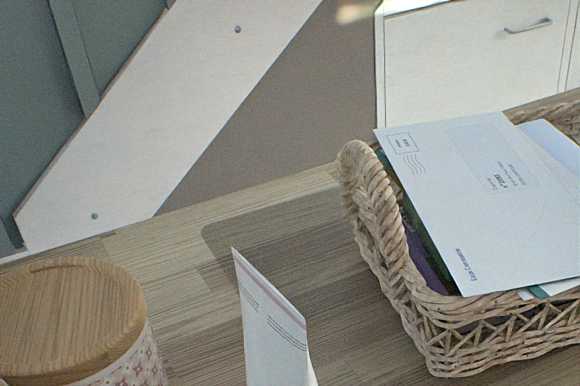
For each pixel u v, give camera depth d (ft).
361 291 2.010
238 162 7.145
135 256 2.133
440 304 1.546
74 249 2.160
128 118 6.352
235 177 7.229
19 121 5.985
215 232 2.208
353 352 1.847
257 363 1.386
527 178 1.826
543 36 8.033
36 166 6.266
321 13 6.651
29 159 6.203
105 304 1.544
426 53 7.430
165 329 1.916
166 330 1.914
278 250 2.142
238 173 7.218
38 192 6.354
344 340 1.878
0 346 1.461
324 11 6.654
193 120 6.651
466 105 8.084
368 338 1.881
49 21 5.659
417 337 1.782
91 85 6.040
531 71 8.248
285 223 2.234
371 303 1.975
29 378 1.399
